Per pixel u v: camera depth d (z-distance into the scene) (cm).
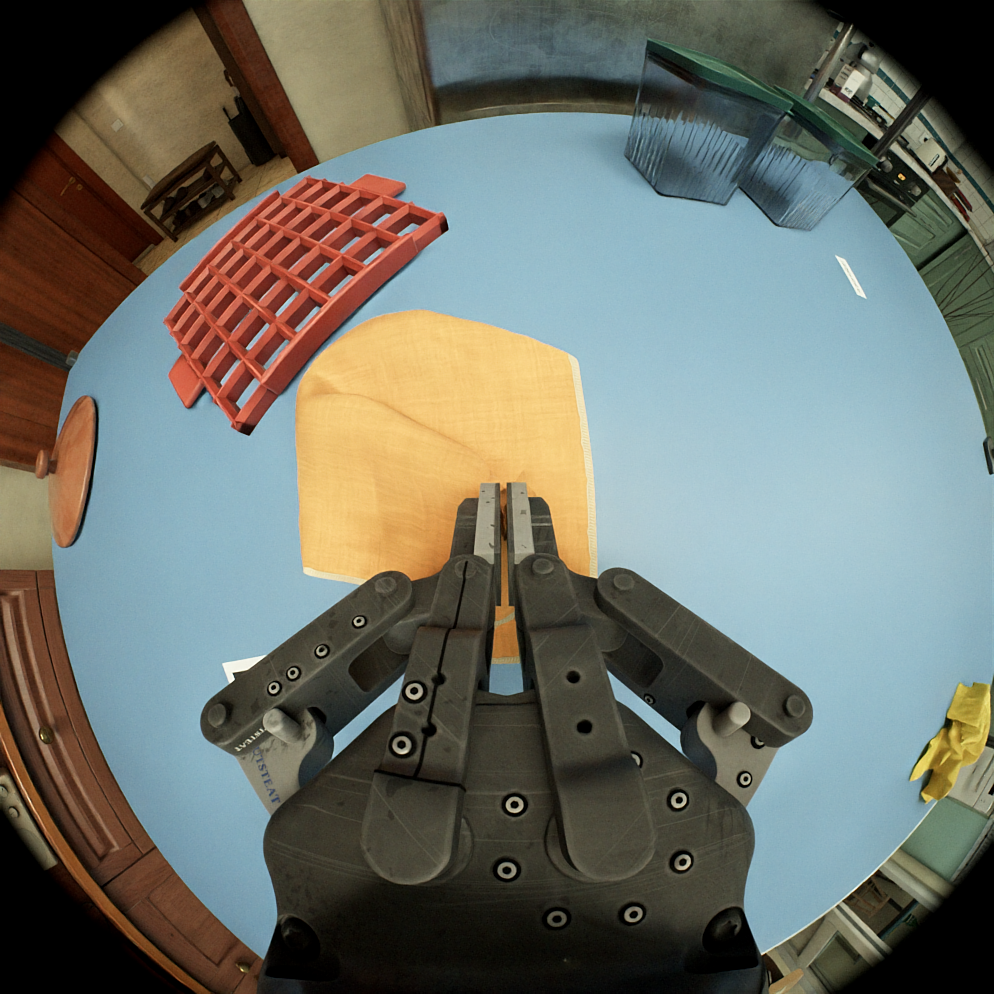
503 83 22.6
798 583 17.2
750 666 5.3
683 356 18.9
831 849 13.1
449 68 18.8
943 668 15.0
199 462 18.7
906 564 16.9
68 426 17.1
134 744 15.8
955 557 16.6
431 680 5.1
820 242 20.8
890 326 19.7
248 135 91.9
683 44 12.9
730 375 18.7
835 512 17.6
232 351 18.2
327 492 17.0
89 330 41.3
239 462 18.6
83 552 18.2
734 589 17.3
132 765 15.4
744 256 20.1
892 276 20.9
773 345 19.0
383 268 18.1
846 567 17.2
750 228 20.6
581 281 19.6
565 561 17.6
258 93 27.2
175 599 17.6
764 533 17.6
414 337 17.4
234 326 19.8
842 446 18.2
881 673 15.9
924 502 17.5
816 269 20.2
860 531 17.4
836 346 19.1
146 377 19.9
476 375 18.3
